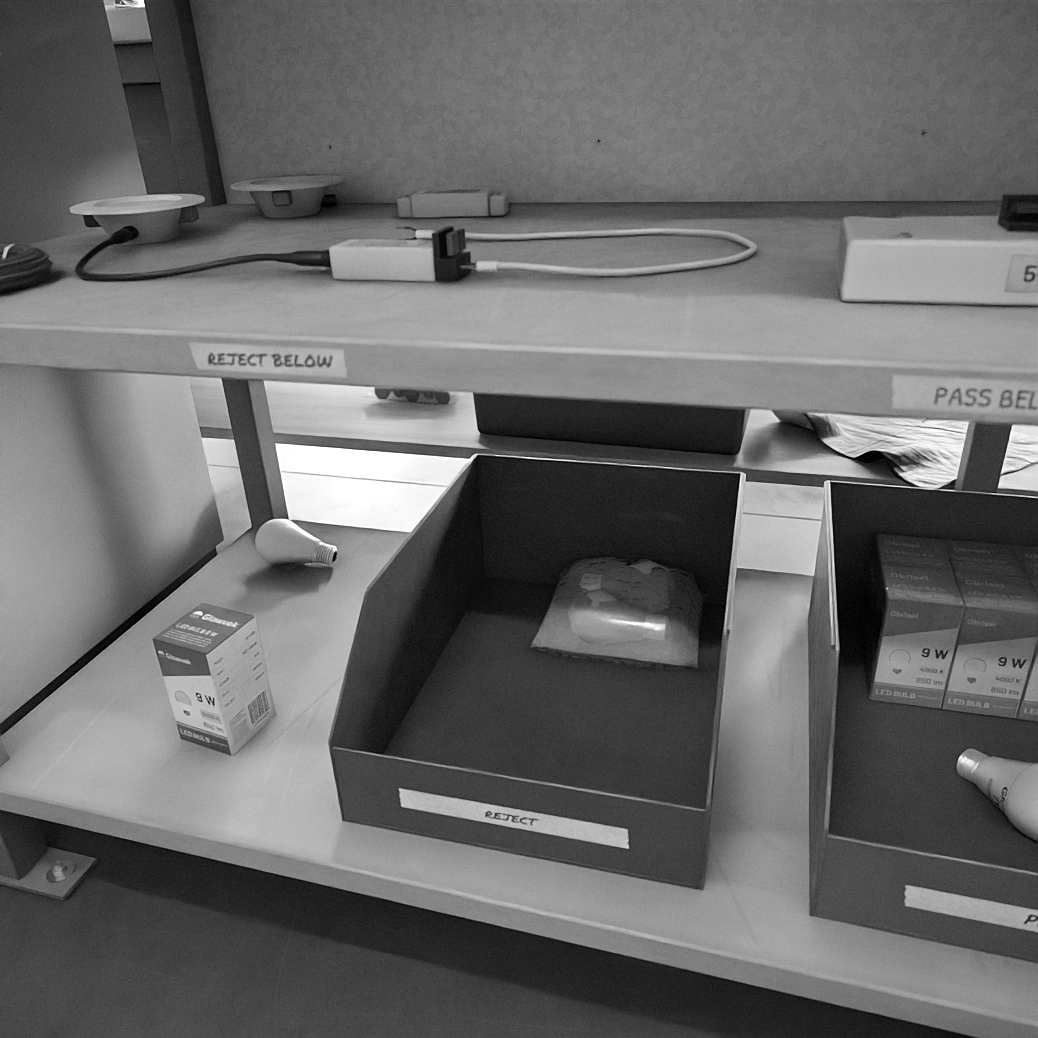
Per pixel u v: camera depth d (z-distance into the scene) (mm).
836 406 412
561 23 857
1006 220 488
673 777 753
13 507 926
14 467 922
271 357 489
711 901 644
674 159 884
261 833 721
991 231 485
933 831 689
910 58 789
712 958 611
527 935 772
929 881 584
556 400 1243
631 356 430
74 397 992
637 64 855
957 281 473
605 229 760
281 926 790
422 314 512
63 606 1007
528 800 658
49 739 837
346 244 607
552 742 799
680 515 954
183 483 1193
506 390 457
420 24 894
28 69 892
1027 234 473
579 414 1242
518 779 652
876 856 587
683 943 615
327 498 1603
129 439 1084
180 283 624
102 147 997
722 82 841
